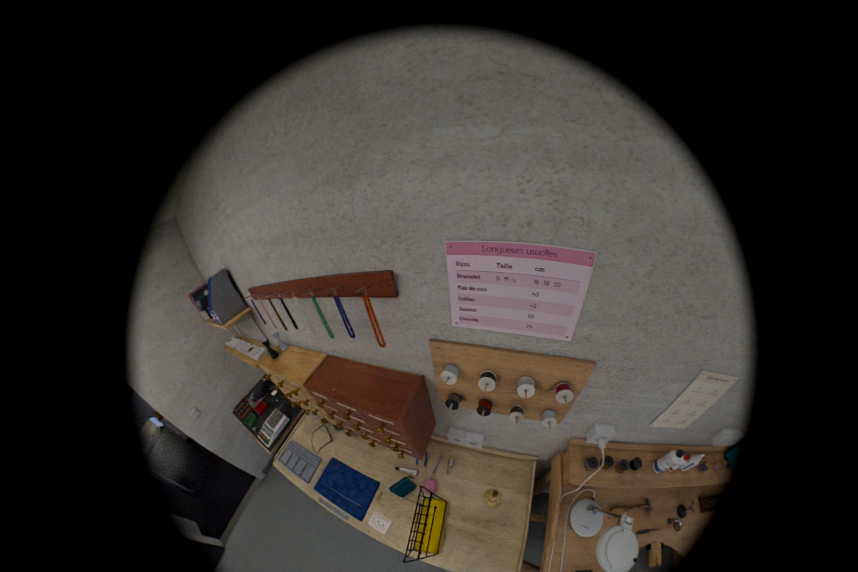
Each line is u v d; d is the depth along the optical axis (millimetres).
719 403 306
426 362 645
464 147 243
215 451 1089
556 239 298
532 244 317
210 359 1096
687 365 312
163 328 686
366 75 169
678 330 282
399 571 1030
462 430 884
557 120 169
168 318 717
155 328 623
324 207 383
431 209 336
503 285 391
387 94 195
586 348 416
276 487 1504
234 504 1266
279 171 328
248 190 379
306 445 1049
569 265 315
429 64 149
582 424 603
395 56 141
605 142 162
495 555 591
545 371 484
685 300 241
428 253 401
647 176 162
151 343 601
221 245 602
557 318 394
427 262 416
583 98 130
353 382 696
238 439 1339
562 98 142
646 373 384
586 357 431
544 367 477
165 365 715
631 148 148
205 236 597
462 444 910
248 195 392
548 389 523
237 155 294
